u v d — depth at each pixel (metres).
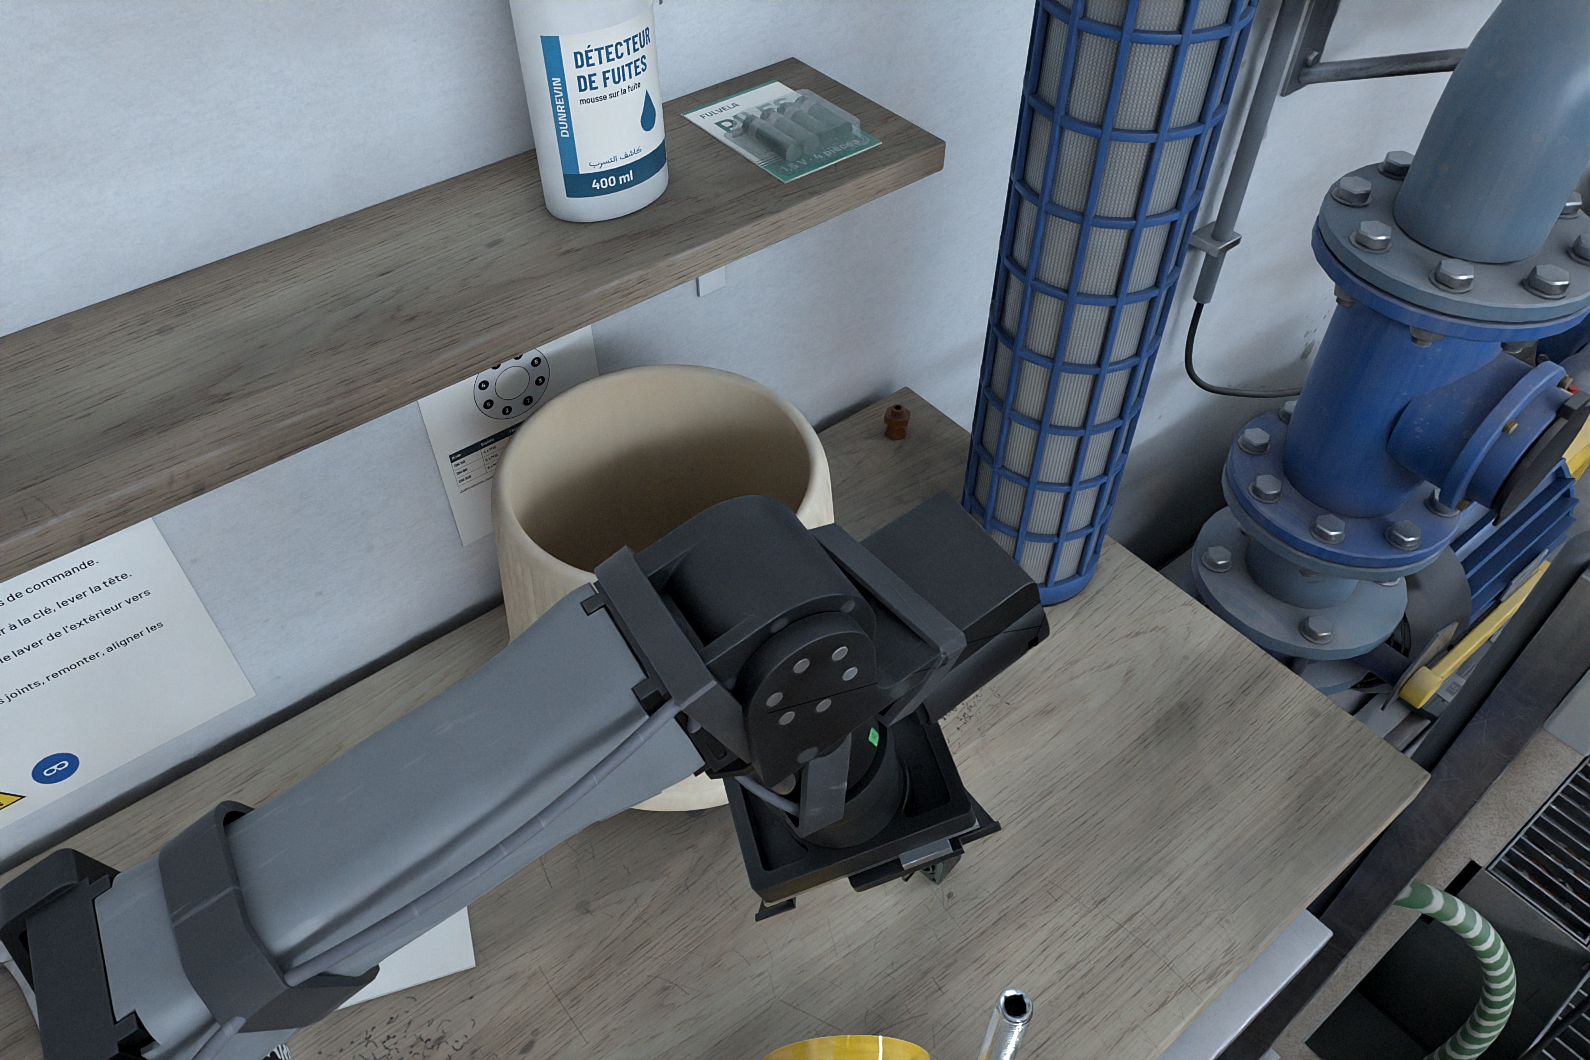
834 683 0.359
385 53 0.679
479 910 0.803
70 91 0.589
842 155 0.768
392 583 0.928
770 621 0.335
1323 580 1.161
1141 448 1.746
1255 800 0.862
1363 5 1.390
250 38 0.628
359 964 0.342
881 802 0.467
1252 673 0.943
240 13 0.618
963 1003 0.758
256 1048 0.337
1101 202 0.712
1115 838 0.841
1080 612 0.988
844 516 1.067
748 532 0.358
